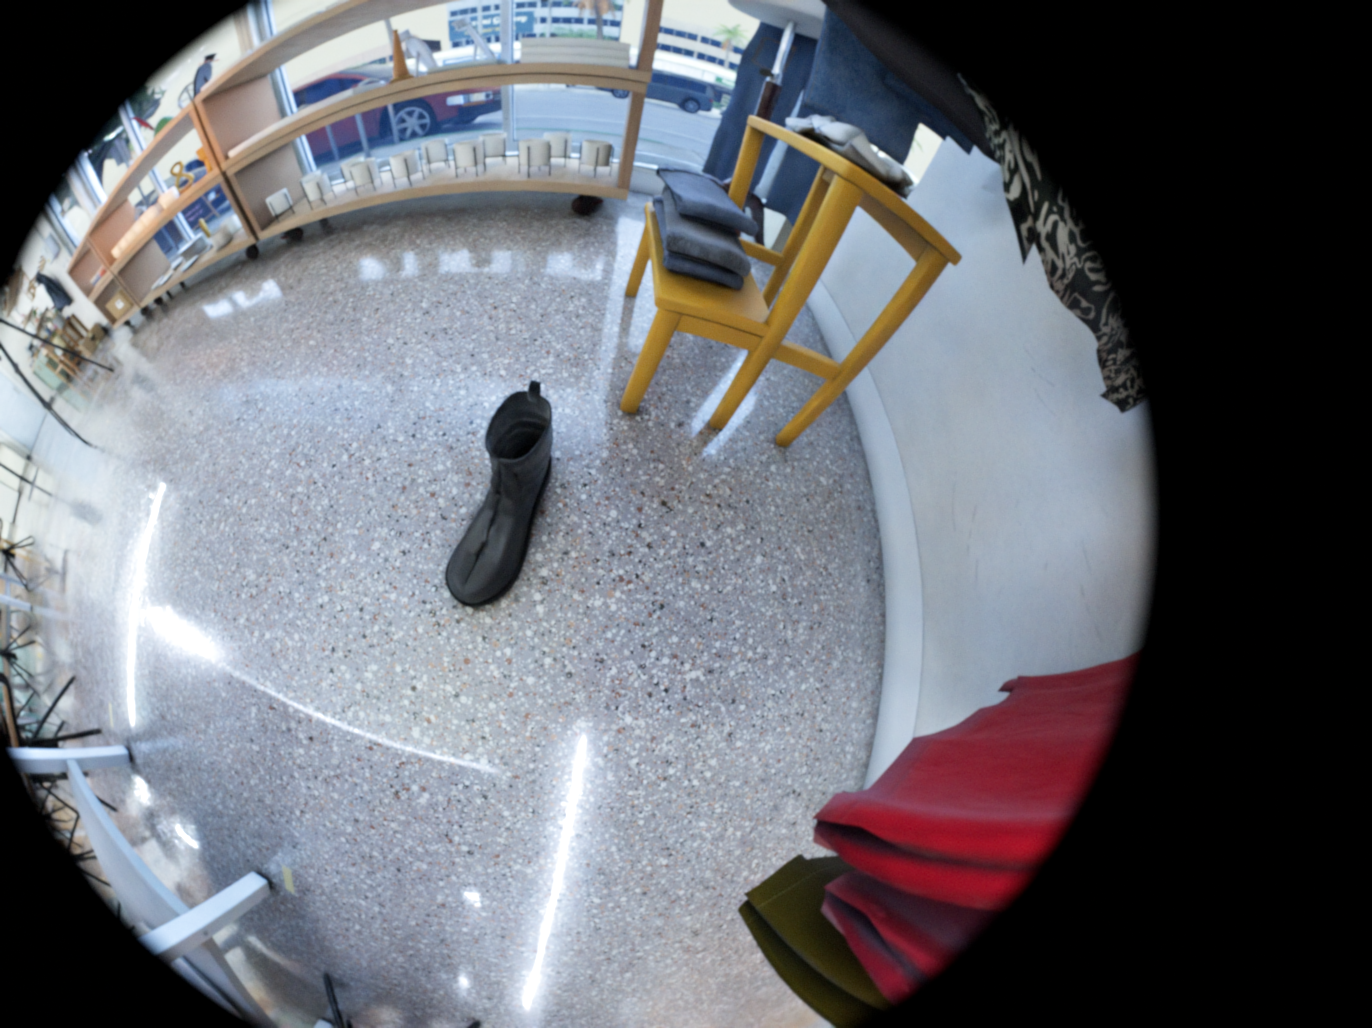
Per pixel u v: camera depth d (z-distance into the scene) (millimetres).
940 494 372
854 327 592
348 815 340
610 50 273
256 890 180
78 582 351
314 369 606
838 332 657
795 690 436
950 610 314
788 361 395
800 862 124
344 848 312
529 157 647
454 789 378
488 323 648
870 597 489
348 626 448
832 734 405
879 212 196
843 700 426
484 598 444
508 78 365
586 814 374
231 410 572
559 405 582
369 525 500
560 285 701
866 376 573
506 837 354
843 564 509
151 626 387
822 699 429
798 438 592
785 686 439
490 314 658
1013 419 187
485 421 567
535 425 463
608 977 216
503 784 386
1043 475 133
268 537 482
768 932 70
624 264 749
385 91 338
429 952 229
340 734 390
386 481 525
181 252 672
